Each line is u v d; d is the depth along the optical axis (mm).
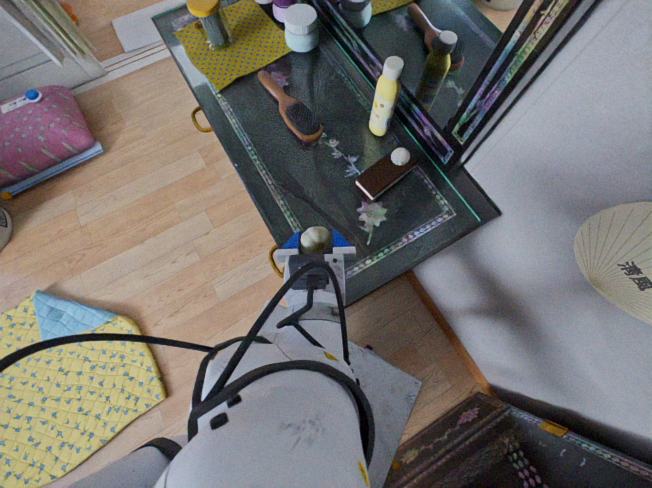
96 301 1220
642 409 509
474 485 635
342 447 97
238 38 703
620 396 538
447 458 770
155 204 1353
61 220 1333
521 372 814
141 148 1446
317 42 685
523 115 433
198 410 136
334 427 106
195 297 1221
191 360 1147
